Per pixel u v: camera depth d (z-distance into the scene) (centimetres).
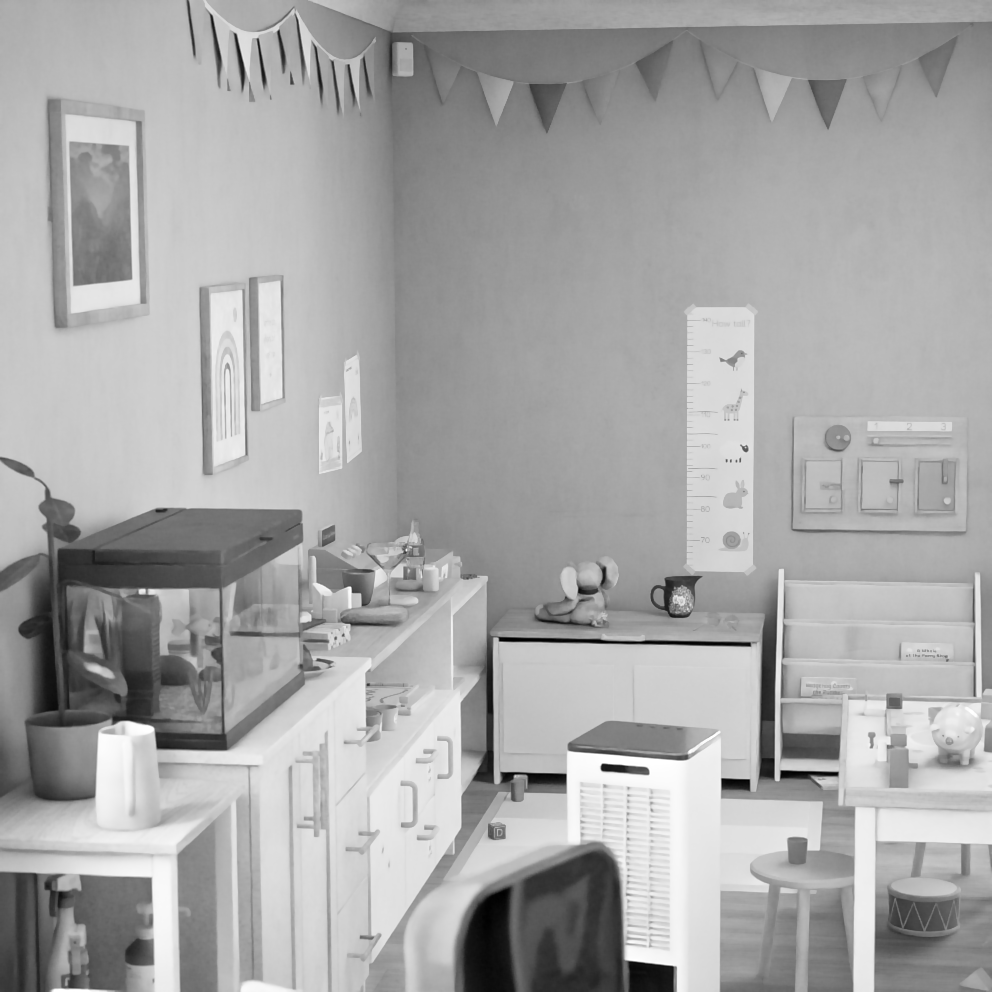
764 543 752.9
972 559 743.6
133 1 486.7
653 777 479.6
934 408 740.0
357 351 705.4
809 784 724.2
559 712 720.7
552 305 754.3
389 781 546.9
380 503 742.9
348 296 693.3
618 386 754.1
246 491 580.7
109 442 474.4
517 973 224.4
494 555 766.5
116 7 475.7
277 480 611.4
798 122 736.1
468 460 764.2
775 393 746.9
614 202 747.5
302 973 459.5
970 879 619.9
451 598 639.0
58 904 413.1
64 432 447.6
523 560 765.3
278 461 612.2
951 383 738.3
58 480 444.5
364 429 717.7
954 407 739.0
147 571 423.9
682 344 749.5
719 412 750.1
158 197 505.5
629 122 743.9
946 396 739.0
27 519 428.2
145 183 487.8
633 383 753.3
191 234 530.6
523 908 225.6
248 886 427.3
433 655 641.1
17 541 423.3
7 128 416.0
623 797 483.0
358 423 708.2
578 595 727.3
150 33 498.5
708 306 746.9
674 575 758.4
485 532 766.1
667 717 715.8
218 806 402.8
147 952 408.6
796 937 522.6
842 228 737.8
